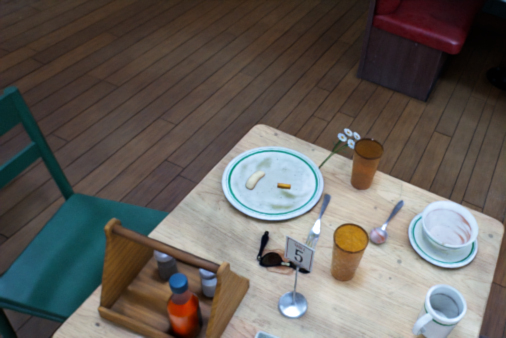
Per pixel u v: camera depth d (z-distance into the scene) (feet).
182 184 7.051
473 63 10.830
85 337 2.931
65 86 8.116
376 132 8.595
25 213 6.290
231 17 10.527
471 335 3.361
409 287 3.552
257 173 4.001
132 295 3.137
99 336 2.949
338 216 3.913
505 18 11.740
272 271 3.457
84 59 8.698
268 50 9.861
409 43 8.795
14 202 6.380
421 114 9.184
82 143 7.293
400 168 8.043
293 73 9.440
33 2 9.698
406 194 4.210
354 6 11.815
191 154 7.498
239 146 4.290
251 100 8.654
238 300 3.174
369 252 3.714
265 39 10.132
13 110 4.001
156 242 2.744
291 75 9.383
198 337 3.016
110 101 8.038
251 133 4.433
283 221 3.788
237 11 10.747
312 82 9.335
